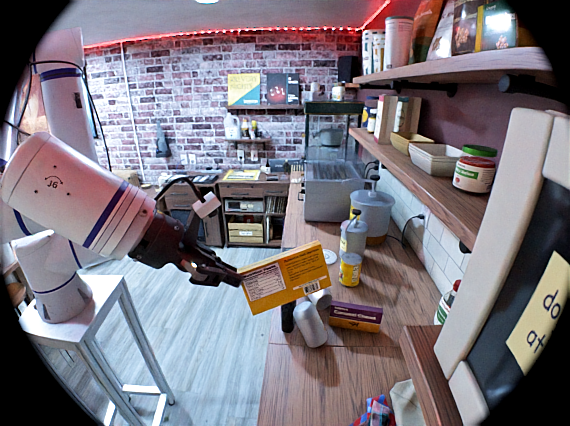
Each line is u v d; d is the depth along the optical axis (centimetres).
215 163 283.7
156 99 258.9
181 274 235.7
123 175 276.4
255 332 178.4
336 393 58.6
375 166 170.2
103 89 255.8
